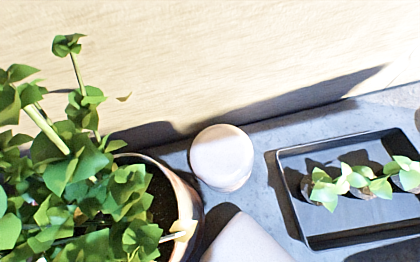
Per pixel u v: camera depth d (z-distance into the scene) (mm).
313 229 235
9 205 127
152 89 205
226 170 207
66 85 177
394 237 197
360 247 222
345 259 219
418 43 227
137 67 175
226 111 279
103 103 209
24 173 109
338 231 230
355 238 215
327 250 198
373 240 200
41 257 126
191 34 156
